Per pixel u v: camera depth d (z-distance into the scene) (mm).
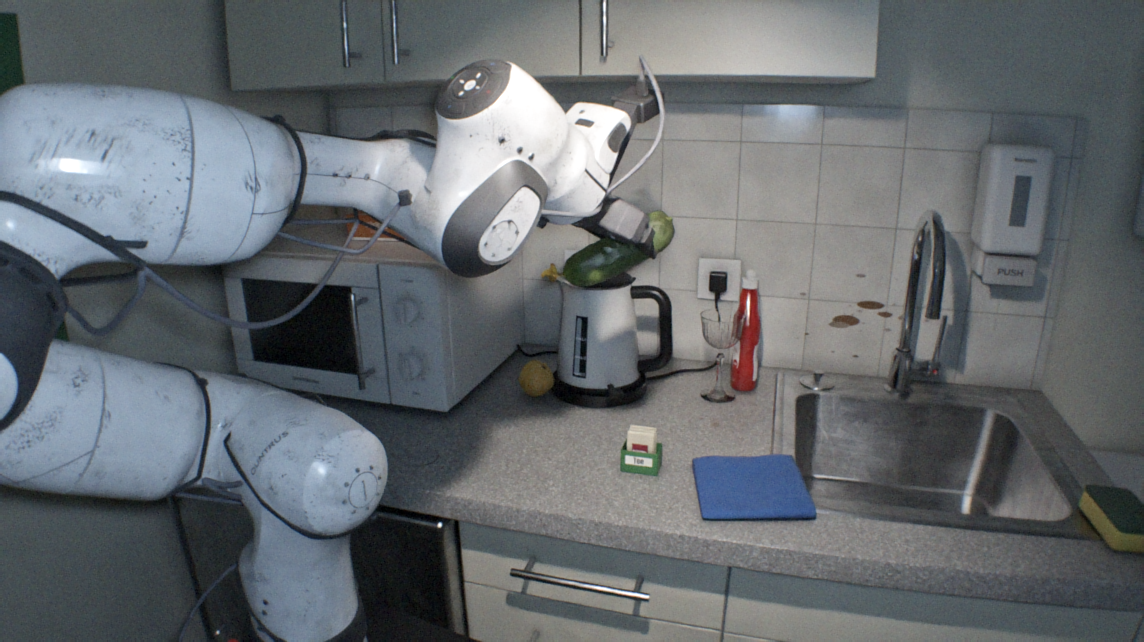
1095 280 1173
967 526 840
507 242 588
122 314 398
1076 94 1098
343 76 1122
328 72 1128
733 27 933
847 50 900
